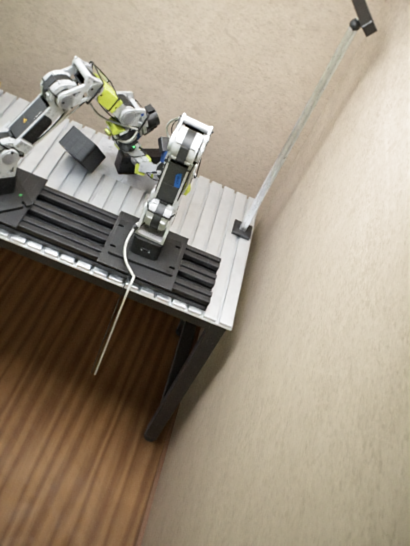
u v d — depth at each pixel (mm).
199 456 1523
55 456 1925
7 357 2092
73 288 2388
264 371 1237
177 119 1415
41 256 1515
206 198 1842
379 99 1203
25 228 1458
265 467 993
